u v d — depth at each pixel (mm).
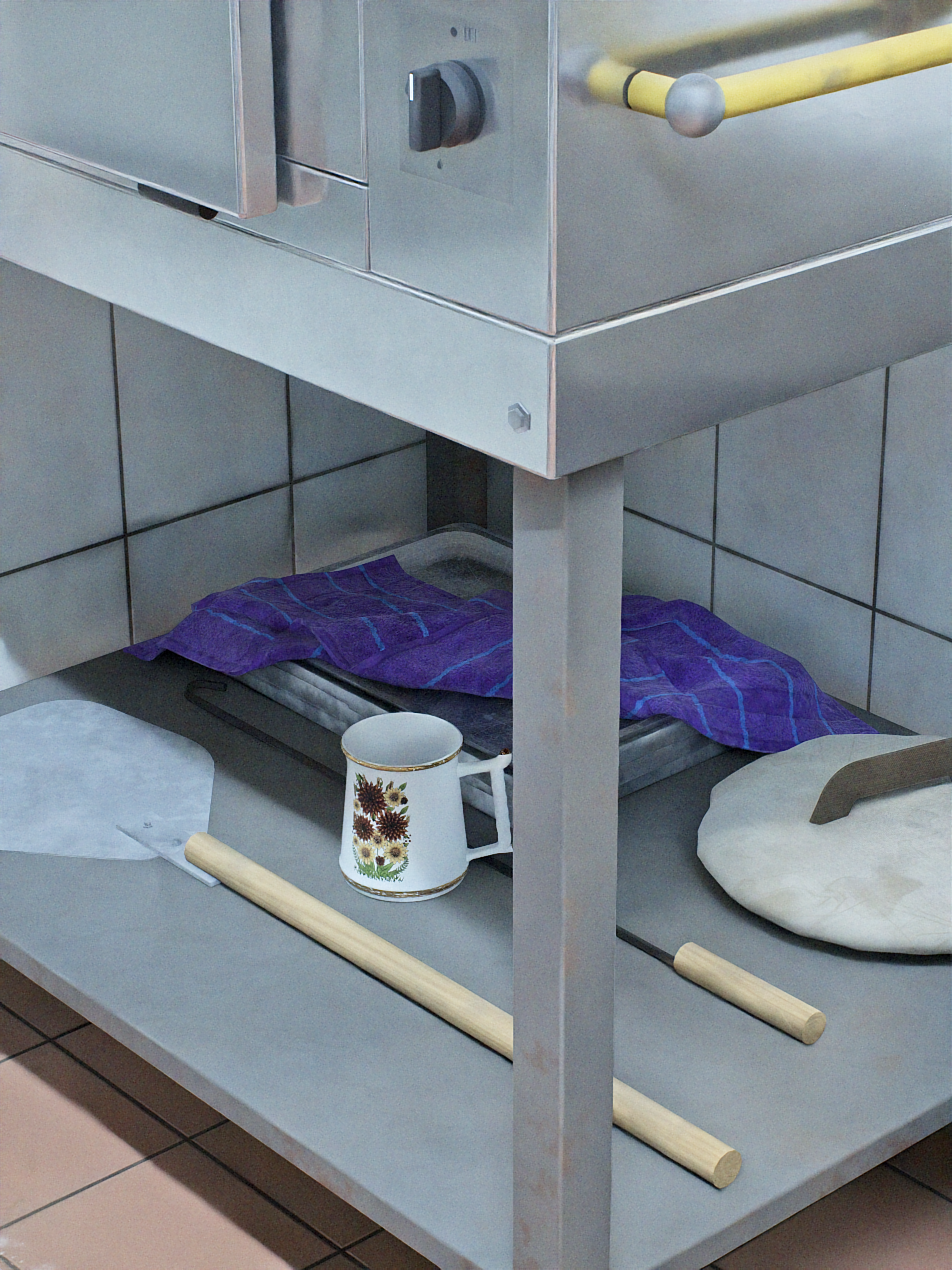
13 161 1844
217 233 1697
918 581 2546
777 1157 1962
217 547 2841
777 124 1561
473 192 1511
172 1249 2241
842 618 2631
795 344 1628
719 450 2691
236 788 2451
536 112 1457
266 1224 2269
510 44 1457
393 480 2972
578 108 1458
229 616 2630
